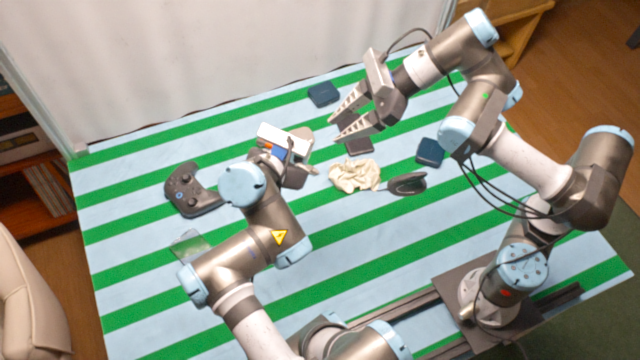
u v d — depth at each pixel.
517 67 2.460
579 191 0.680
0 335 1.273
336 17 1.266
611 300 1.807
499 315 0.962
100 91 1.140
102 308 1.035
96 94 1.143
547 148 2.188
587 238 1.160
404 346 0.582
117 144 1.266
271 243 0.637
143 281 1.070
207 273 0.607
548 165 0.693
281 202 0.655
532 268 0.854
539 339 1.722
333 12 1.244
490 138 0.693
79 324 1.708
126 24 1.027
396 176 1.194
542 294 1.081
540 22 2.652
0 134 1.370
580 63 2.489
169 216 1.158
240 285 0.606
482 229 1.164
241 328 0.586
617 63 2.497
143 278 1.074
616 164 0.704
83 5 0.956
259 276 1.084
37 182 1.586
